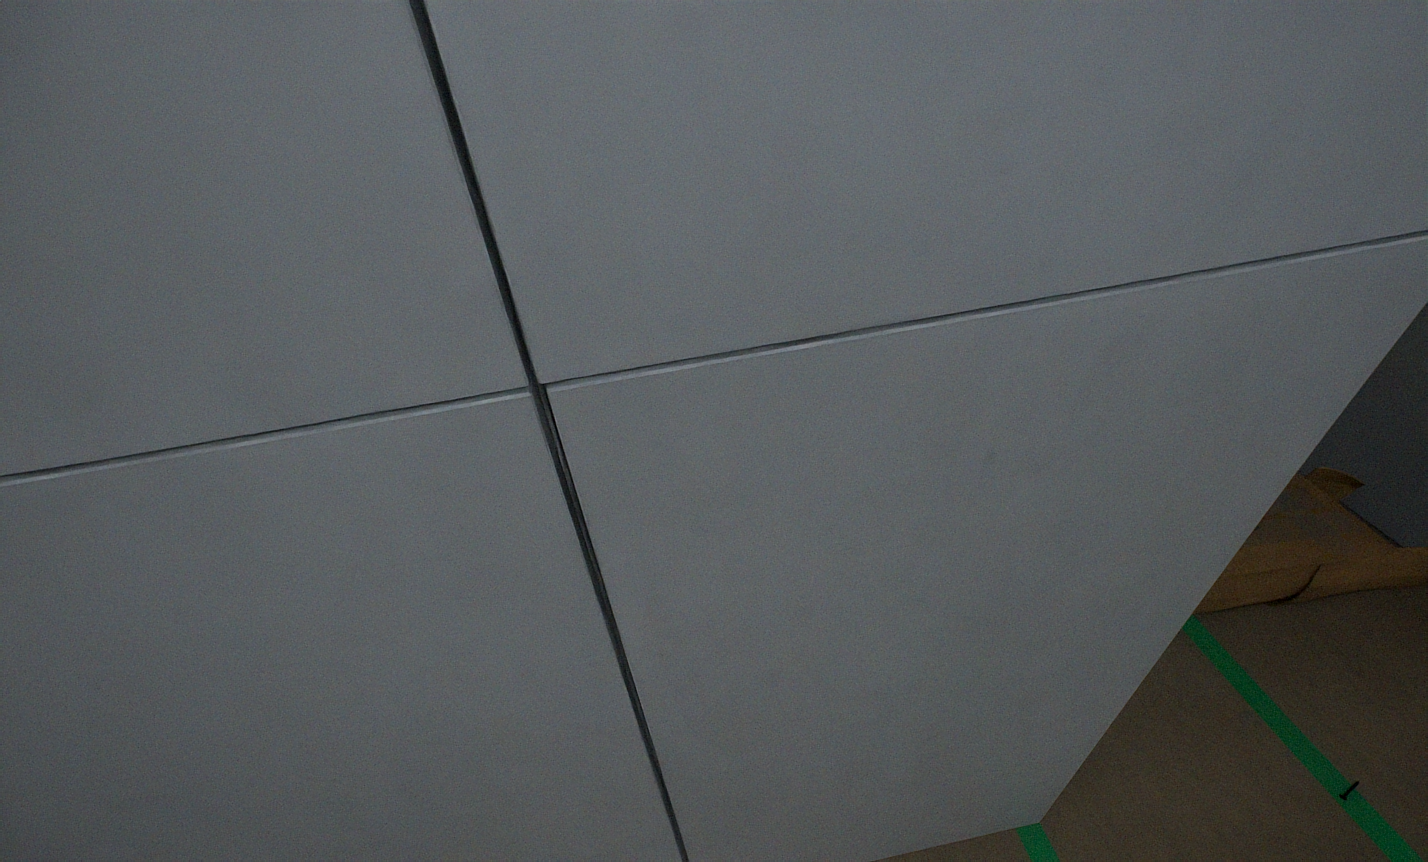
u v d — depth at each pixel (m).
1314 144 0.253
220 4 0.171
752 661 0.428
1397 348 1.118
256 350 0.233
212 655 0.334
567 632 0.373
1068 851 0.860
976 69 0.213
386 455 0.272
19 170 0.187
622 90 0.199
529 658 0.383
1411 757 0.914
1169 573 0.450
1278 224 0.275
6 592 0.284
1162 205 0.259
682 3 0.188
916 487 0.343
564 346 0.253
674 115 0.207
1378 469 1.178
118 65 0.175
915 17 0.200
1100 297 0.283
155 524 0.274
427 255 0.222
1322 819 0.867
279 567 0.302
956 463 0.337
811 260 0.248
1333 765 0.913
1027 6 0.204
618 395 0.273
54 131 0.182
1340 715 0.961
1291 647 1.043
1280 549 1.035
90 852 0.440
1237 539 0.436
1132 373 0.317
